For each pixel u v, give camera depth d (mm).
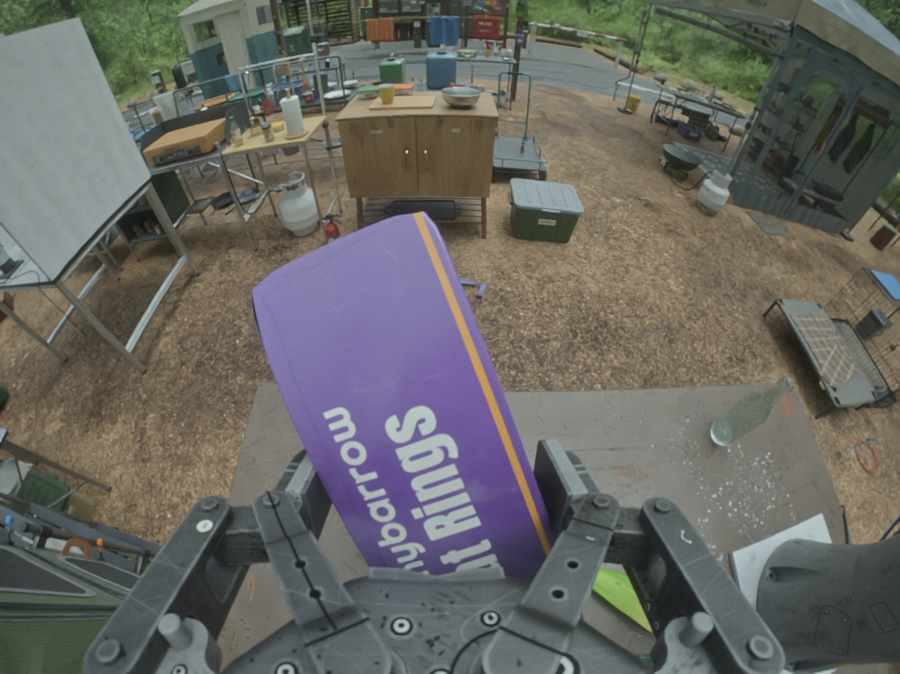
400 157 1840
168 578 53
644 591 74
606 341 1919
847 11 1572
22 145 751
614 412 599
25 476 1024
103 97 1080
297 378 105
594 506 88
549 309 2054
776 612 314
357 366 104
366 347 104
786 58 1766
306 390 105
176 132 1804
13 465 1073
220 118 1919
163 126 1873
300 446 555
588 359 1845
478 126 1682
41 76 732
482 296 2090
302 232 2457
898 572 181
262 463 531
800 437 539
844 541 390
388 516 106
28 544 404
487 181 1963
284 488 100
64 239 1061
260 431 566
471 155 1828
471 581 67
